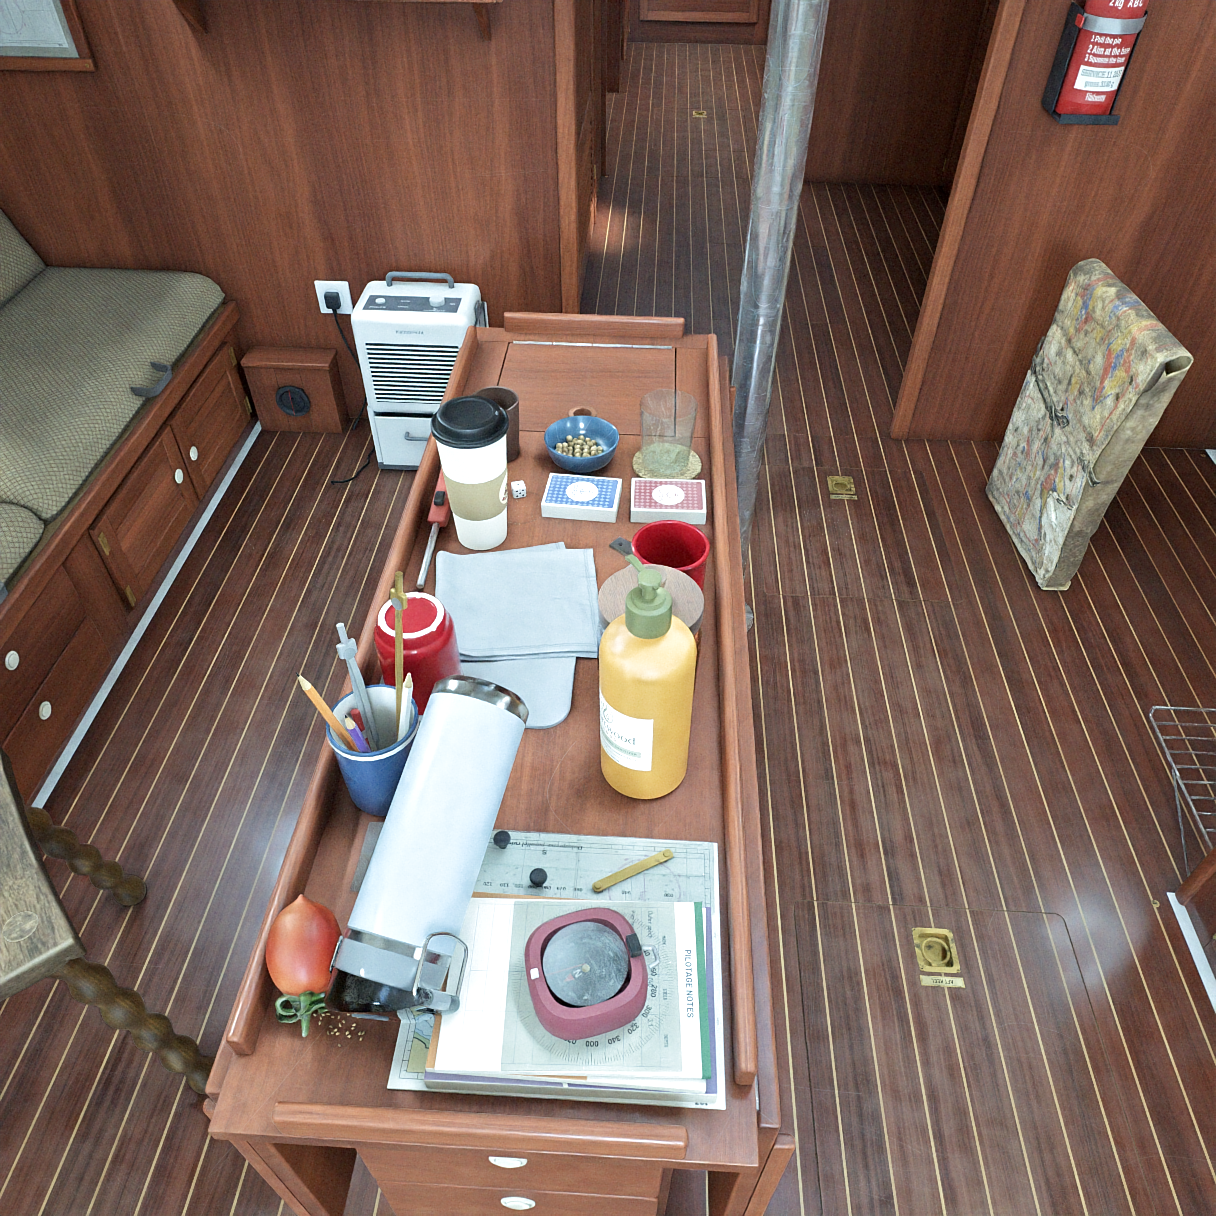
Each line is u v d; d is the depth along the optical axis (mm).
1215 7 1822
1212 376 2372
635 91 4797
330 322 2400
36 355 2006
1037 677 1926
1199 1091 1352
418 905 652
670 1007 667
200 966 1474
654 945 698
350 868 782
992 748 1794
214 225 2237
